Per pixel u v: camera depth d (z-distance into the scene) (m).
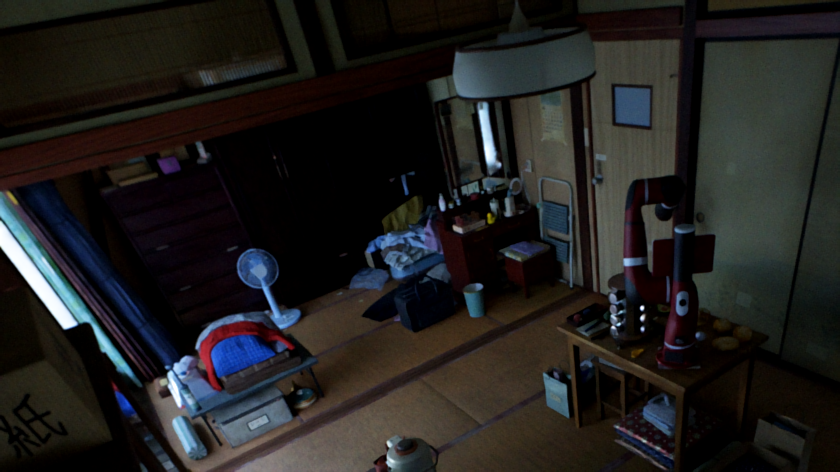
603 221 4.399
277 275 5.051
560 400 3.591
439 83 5.288
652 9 3.214
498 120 4.815
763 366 3.761
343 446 3.730
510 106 4.591
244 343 3.704
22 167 2.473
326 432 3.876
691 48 3.154
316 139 4.986
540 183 4.736
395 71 3.167
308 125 4.899
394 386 4.195
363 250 5.725
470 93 1.745
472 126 4.608
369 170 5.376
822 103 2.824
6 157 2.431
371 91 3.151
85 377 0.999
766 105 3.040
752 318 3.789
